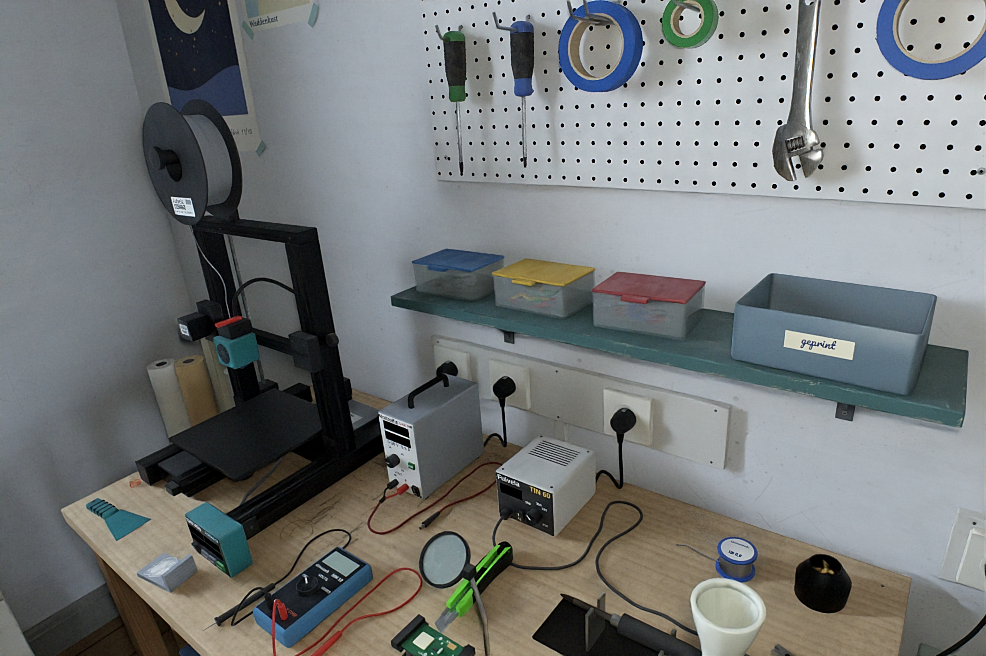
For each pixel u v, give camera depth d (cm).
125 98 165.3
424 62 103.7
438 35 90.8
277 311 160.4
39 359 159.6
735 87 73.6
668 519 95.3
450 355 120.5
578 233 96.9
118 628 181.8
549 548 91.3
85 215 162.7
